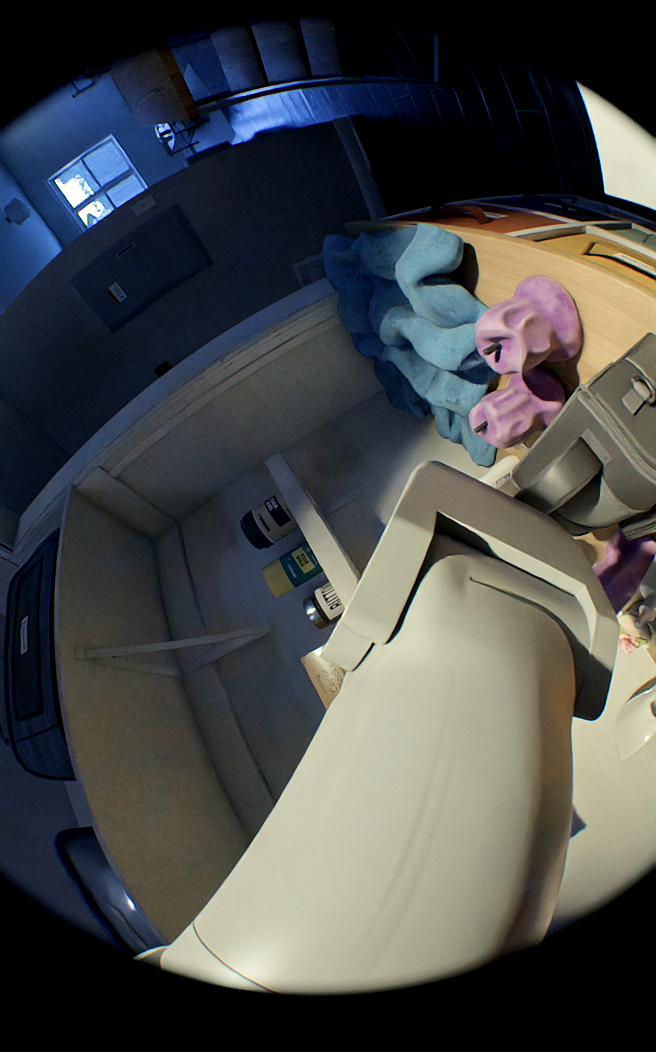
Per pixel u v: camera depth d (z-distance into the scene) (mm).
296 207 1150
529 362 225
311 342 620
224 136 1539
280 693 497
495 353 240
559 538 100
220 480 780
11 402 1127
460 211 374
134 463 627
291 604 582
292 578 521
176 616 634
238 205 1040
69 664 329
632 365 132
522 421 302
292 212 1167
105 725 313
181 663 569
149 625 570
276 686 506
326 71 409
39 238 1805
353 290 467
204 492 783
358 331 545
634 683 276
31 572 446
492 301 303
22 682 303
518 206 350
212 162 799
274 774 414
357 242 393
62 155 1234
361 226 398
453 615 61
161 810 267
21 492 1037
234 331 604
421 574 72
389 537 75
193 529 776
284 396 691
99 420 1530
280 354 595
